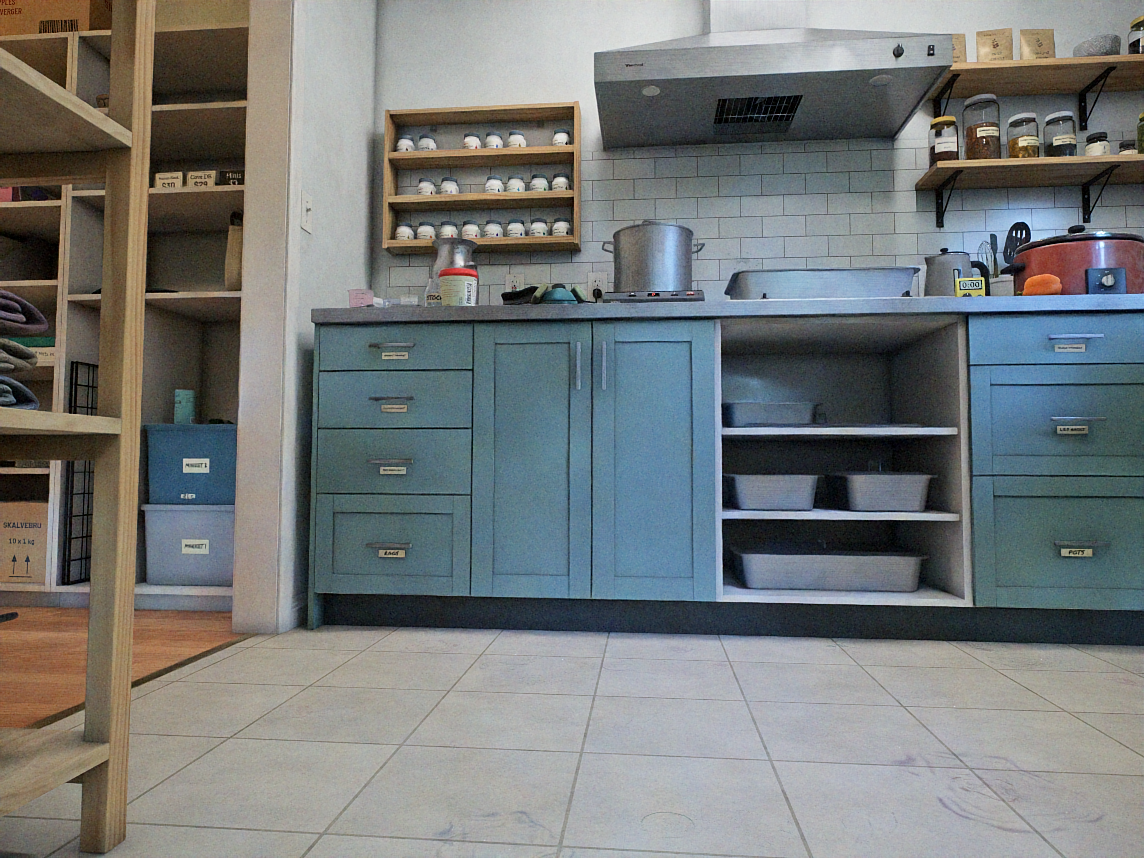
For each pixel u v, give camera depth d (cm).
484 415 207.8
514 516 206.0
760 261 261.6
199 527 238.0
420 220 274.7
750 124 265.2
